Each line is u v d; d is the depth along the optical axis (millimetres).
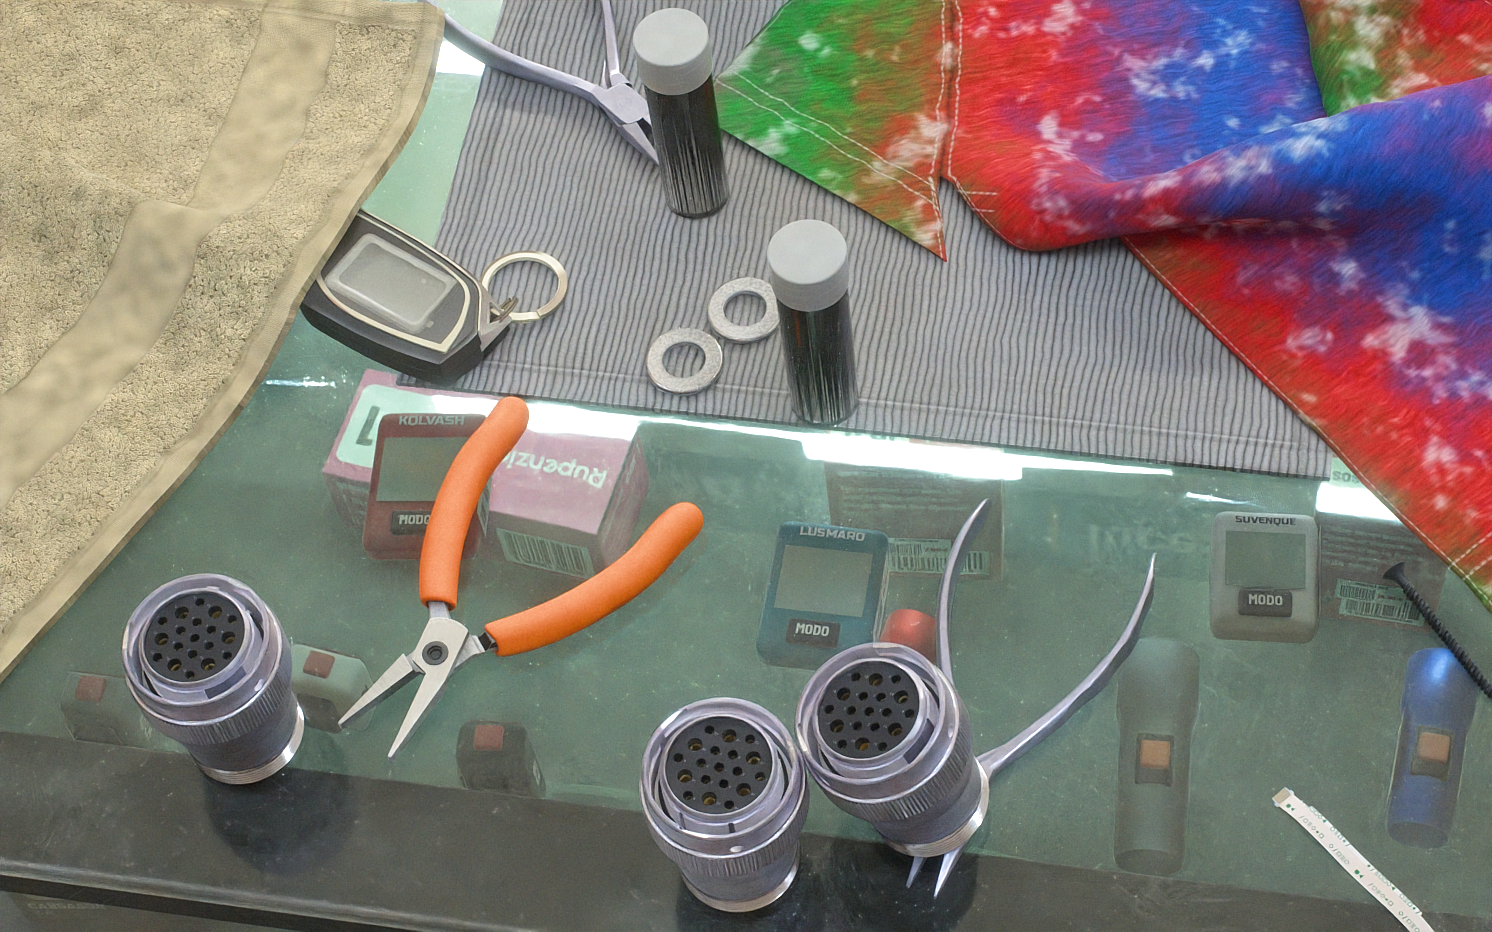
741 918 829
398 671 860
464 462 893
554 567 1521
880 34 980
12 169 965
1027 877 828
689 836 766
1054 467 1538
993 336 913
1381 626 1471
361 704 856
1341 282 910
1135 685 1185
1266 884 1402
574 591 866
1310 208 895
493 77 987
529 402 1588
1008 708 1464
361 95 983
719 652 1495
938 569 1499
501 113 978
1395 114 894
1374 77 938
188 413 922
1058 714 834
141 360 935
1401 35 945
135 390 929
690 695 1483
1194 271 917
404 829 853
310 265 923
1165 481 1527
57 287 952
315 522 1559
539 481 1492
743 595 1512
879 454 1413
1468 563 857
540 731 1480
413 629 1518
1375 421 884
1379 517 1379
